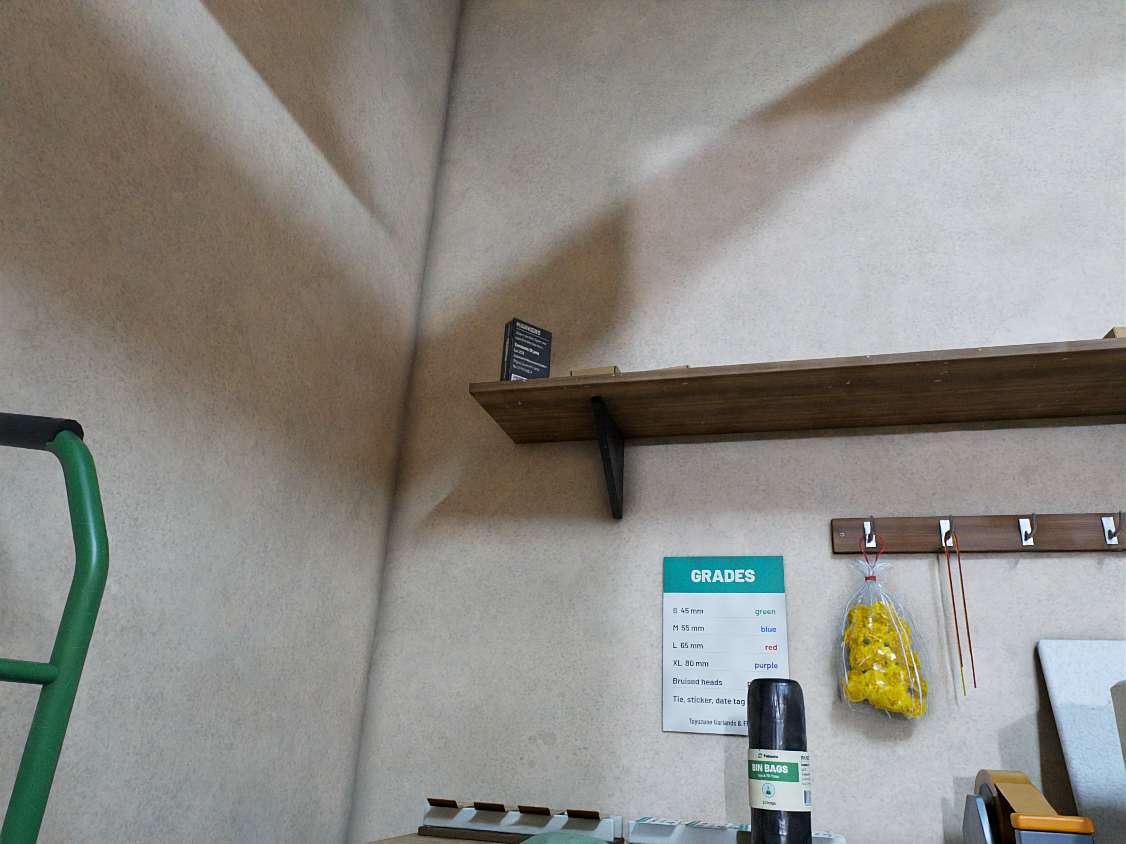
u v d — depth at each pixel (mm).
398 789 1423
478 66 2060
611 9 2009
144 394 1016
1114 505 1285
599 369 1415
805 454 1452
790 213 1649
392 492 1645
